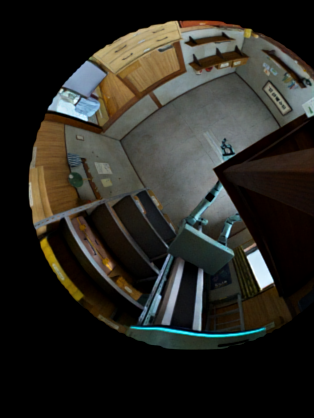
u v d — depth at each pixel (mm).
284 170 95
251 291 873
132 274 901
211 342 86
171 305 429
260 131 2025
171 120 2138
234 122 2050
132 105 1529
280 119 1810
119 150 2078
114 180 1551
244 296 864
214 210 2285
